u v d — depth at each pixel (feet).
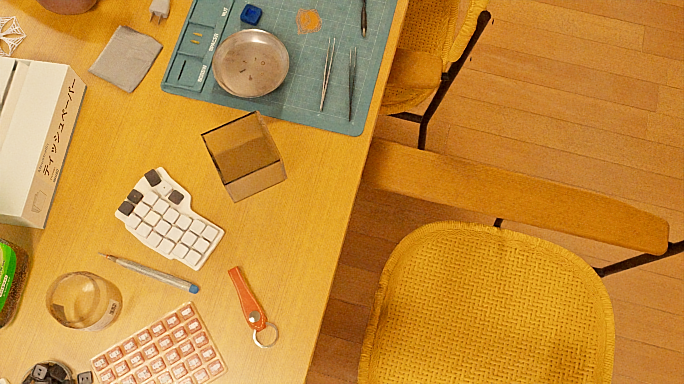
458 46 2.828
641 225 2.950
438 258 3.551
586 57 5.534
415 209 5.081
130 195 2.581
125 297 2.500
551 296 3.476
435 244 3.563
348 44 2.863
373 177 3.023
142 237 2.551
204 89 2.788
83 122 2.744
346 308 4.824
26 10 2.927
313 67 2.824
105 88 2.798
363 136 2.726
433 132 5.299
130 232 2.586
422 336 3.398
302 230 2.590
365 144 2.714
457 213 5.071
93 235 2.581
